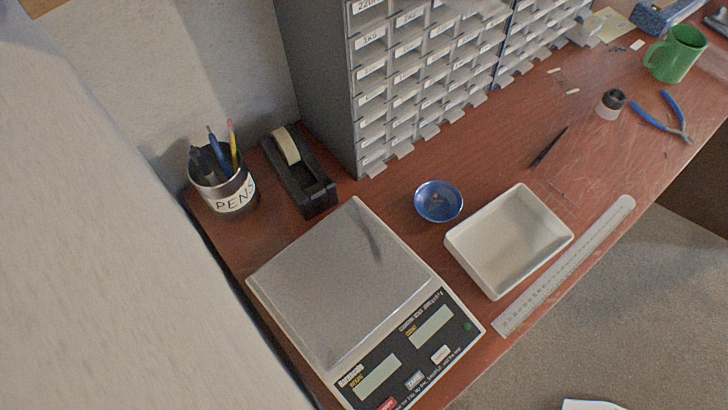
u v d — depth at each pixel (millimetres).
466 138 666
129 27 422
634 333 1313
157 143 559
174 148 585
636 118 674
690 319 1320
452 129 676
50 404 72
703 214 1438
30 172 135
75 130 245
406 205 611
